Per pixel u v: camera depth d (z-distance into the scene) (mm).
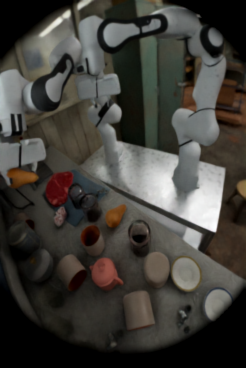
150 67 1382
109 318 383
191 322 338
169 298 397
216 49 438
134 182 938
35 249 555
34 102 407
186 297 389
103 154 1245
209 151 2254
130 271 474
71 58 514
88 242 568
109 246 549
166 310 376
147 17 403
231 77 4338
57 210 683
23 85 422
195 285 395
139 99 1501
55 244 586
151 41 1268
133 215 632
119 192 945
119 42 430
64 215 663
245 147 2180
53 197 766
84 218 661
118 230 592
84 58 524
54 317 393
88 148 1655
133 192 878
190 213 714
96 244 486
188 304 375
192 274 427
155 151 1151
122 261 502
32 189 877
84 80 583
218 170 890
